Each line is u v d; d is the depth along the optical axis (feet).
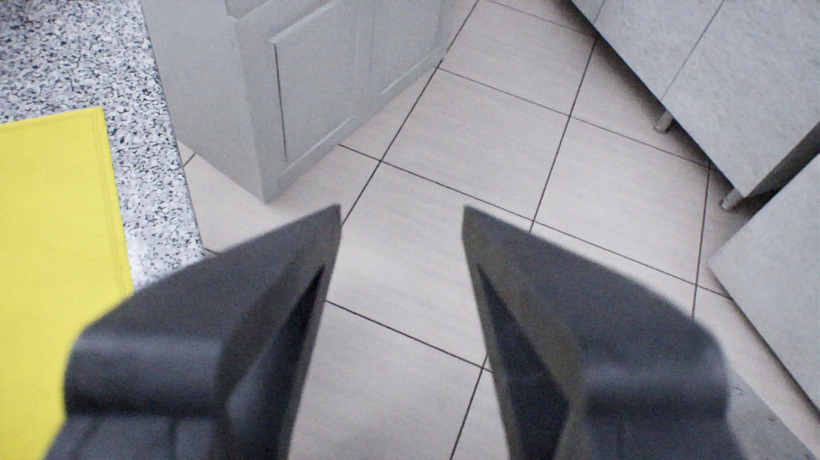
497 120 5.298
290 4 3.350
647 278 4.492
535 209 4.748
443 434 3.609
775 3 3.887
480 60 5.764
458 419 3.675
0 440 0.988
